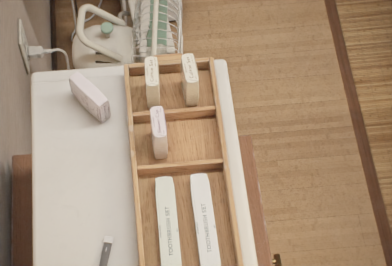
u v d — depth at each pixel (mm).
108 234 1089
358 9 2682
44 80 1208
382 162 2413
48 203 1112
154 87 1120
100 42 1642
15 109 1657
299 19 2666
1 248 1368
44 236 1089
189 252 1069
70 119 1175
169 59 1192
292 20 2665
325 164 2411
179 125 1161
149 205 1102
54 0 2698
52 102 1189
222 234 1081
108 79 1208
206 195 1091
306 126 2474
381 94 2525
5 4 1651
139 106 1177
